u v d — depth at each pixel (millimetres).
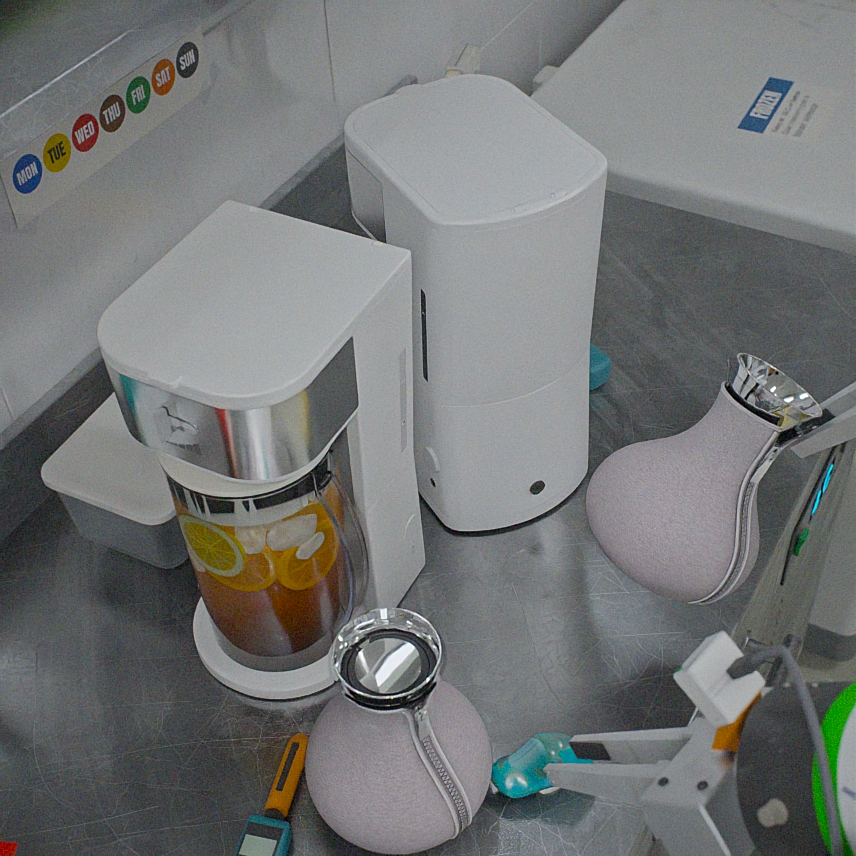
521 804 1024
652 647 1131
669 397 1370
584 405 1216
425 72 1769
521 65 2051
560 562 1208
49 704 1114
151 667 1139
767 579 1272
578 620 1157
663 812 673
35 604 1198
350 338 911
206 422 879
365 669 916
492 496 1206
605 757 801
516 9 1966
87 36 830
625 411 1357
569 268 1060
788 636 1255
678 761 699
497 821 1014
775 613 1462
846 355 1408
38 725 1099
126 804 1039
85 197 1235
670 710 1083
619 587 1183
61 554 1243
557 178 1021
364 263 953
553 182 1017
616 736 790
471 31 1854
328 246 971
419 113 1106
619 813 1014
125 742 1083
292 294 929
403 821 941
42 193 1178
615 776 745
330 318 906
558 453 1211
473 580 1196
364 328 927
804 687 609
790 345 1425
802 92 1812
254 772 1056
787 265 1533
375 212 1090
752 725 640
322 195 1591
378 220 1090
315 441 913
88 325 1300
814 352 1414
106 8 860
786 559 1370
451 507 1217
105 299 1311
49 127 800
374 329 943
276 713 1097
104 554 1240
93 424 1241
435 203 1002
